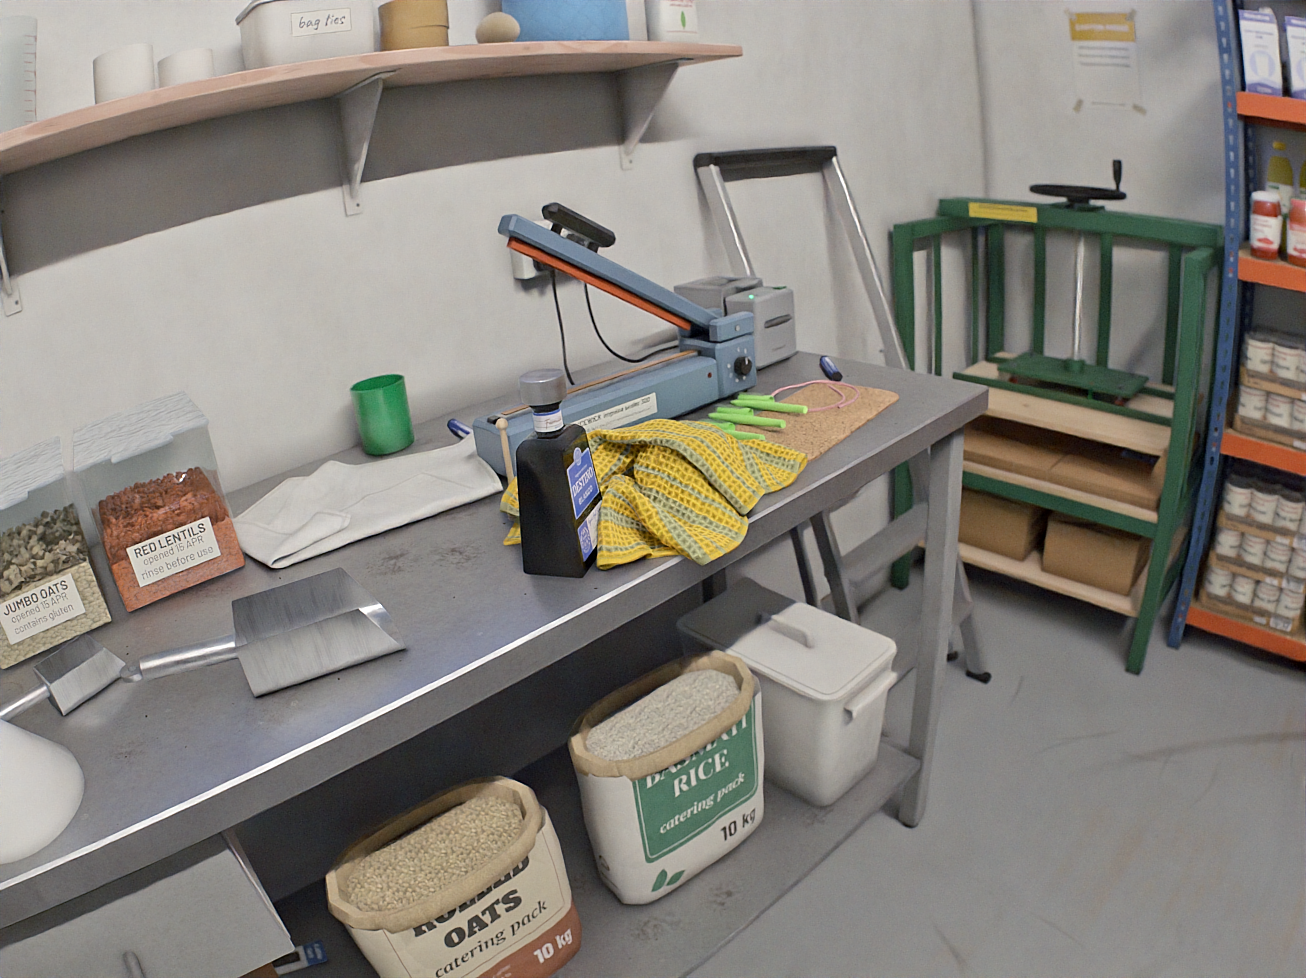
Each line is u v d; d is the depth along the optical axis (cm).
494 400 127.4
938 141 205.9
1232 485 161.7
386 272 113.4
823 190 176.2
